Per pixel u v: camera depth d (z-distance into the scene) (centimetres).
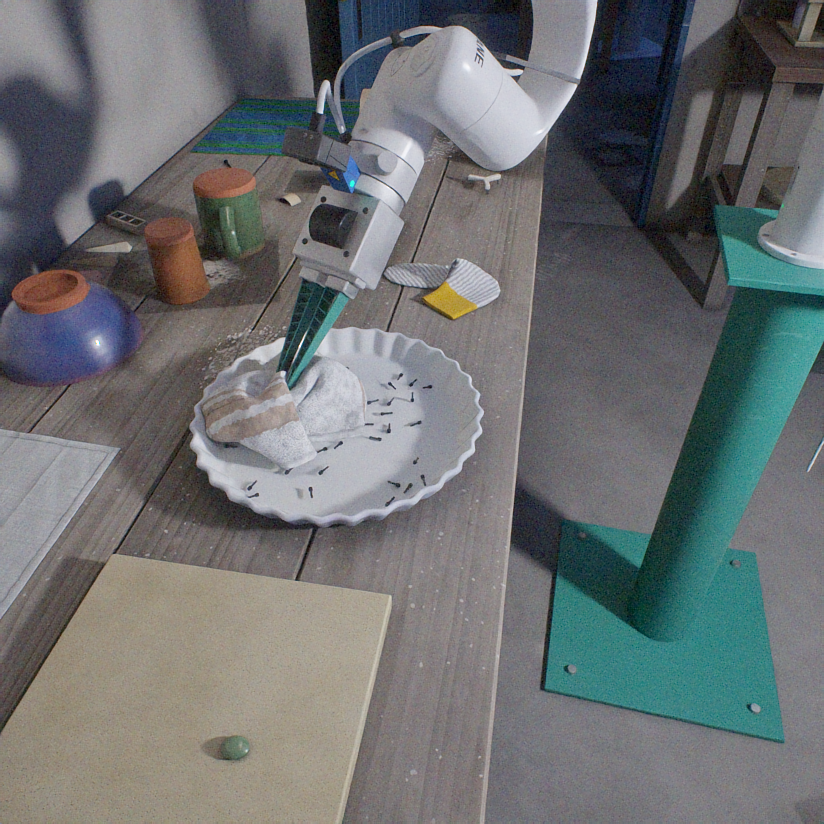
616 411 204.3
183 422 70.0
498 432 68.6
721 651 145.0
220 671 48.1
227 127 133.7
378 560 57.1
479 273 88.2
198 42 128.5
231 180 91.6
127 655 49.1
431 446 66.0
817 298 91.1
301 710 46.0
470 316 84.1
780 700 138.4
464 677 49.4
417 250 96.8
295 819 41.1
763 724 133.5
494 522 60.0
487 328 82.2
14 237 88.1
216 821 41.0
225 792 42.2
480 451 66.6
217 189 89.5
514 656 145.8
